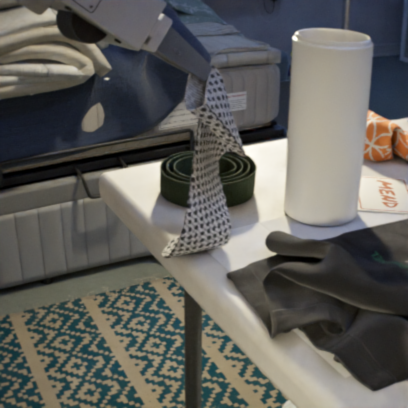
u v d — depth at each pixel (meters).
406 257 0.641
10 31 1.564
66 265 1.969
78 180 1.887
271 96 2.133
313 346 0.521
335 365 0.498
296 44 0.652
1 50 1.571
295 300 0.548
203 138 0.622
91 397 1.514
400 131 0.860
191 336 0.891
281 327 0.518
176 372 1.603
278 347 0.523
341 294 0.533
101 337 1.731
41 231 1.886
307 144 0.678
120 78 1.836
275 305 0.541
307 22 4.522
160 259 0.703
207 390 1.543
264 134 2.194
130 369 1.612
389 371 0.482
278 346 0.524
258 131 2.190
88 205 1.925
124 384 1.559
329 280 0.534
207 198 0.635
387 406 0.452
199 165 0.621
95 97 1.846
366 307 0.530
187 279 0.647
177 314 1.833
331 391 0.471
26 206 1.839
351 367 0.482
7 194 1.799
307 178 0.693
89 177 1.902
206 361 1.644
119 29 0.498
